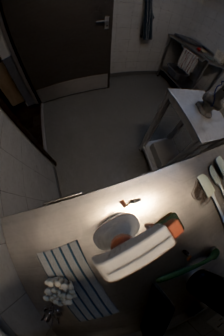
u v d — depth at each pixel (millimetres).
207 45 986
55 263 302
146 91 1749
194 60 1011
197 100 634
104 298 271
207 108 555
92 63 1260
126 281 298
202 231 349
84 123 1505
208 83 1399
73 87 1534
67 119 1517
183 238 343
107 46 1072
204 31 839
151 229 117
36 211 349
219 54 835
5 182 432
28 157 727
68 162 1347
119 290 286
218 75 1117
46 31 682
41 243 320
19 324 112
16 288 226
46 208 355
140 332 205
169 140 1201
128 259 97
